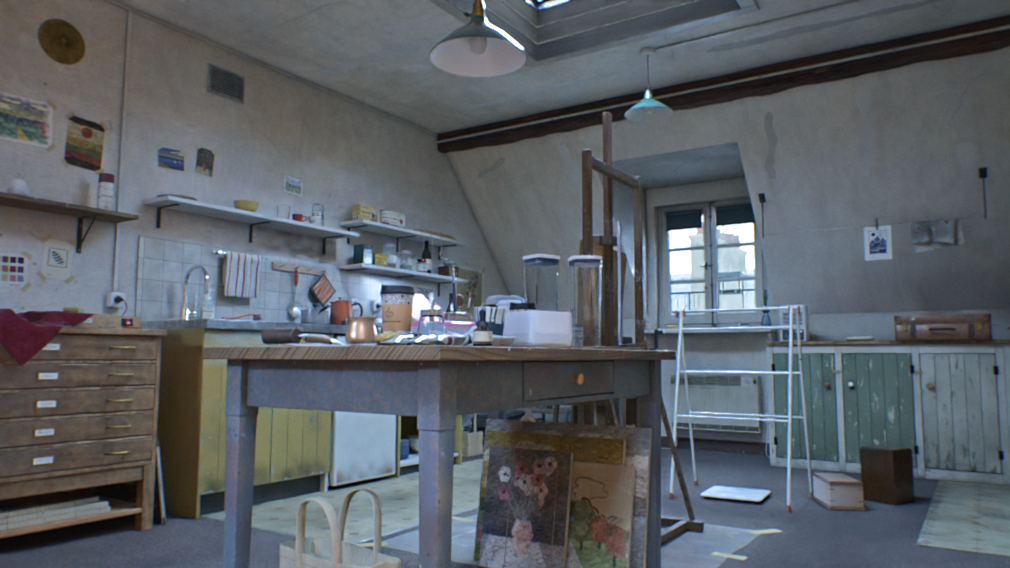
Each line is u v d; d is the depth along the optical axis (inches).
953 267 185.54
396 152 211.90
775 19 150.11
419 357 55.97
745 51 166.11
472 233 242.00
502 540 98.49
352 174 196.36
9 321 104.12
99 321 120.66
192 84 157.04
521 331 73.20
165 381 136.28
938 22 151.46
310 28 155.17
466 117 212.52
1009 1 142.46
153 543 111.36
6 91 126.51
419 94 194.01
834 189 186.00
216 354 69.77
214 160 160.68
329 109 190.45
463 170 233.59
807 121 178.27
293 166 179.37
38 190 130.06
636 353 86.33
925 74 161.11
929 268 188.38
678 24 151.39
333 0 142.93
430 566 56.21
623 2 158.90
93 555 104.56
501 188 231.60
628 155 204.99
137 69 146.76
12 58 127.57
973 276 184.80
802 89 174.10
